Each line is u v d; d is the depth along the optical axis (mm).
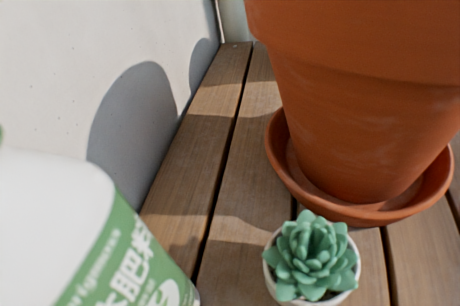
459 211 152
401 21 65
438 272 128
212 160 246
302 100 132
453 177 175
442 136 105
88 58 167
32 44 121
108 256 69
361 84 95
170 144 304
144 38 238
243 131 269
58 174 59
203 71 415
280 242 121
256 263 165
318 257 103
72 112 156
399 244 150
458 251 132
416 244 146
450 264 128
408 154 117
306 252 114
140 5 226
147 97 250
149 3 241
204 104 321
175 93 314
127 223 79
